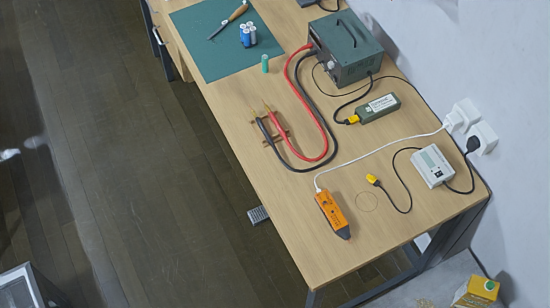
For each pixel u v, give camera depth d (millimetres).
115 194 2498
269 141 1610
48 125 2691
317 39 1710
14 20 3073
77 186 2519
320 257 1460
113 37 2977
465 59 1427
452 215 1517
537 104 1224
